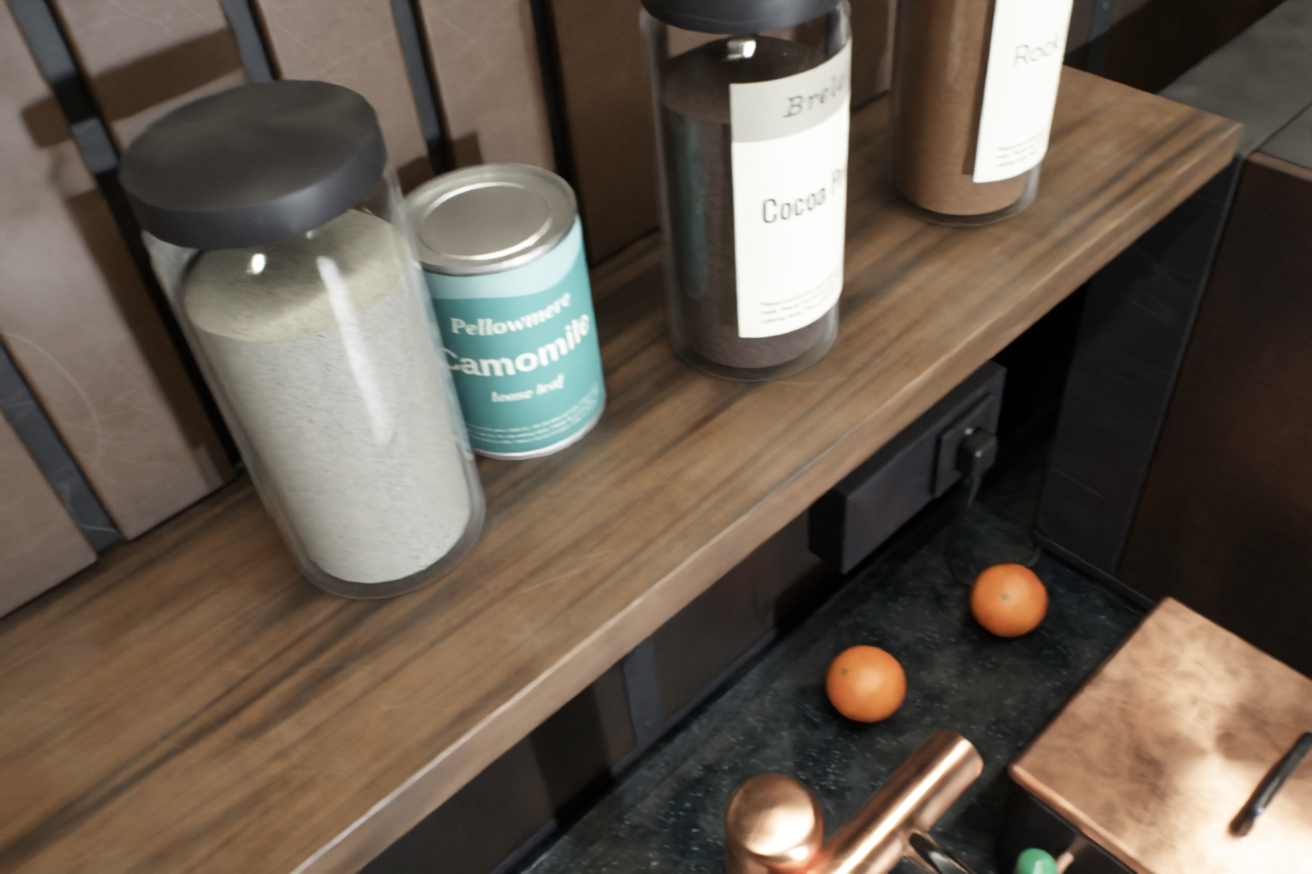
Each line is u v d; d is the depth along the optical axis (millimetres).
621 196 681
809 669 1184
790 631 1160
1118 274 992
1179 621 990
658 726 1069
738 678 1124
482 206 541
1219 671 952
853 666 1101
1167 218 928
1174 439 1042
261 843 443
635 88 647
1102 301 1020
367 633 511
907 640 1200
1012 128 649
